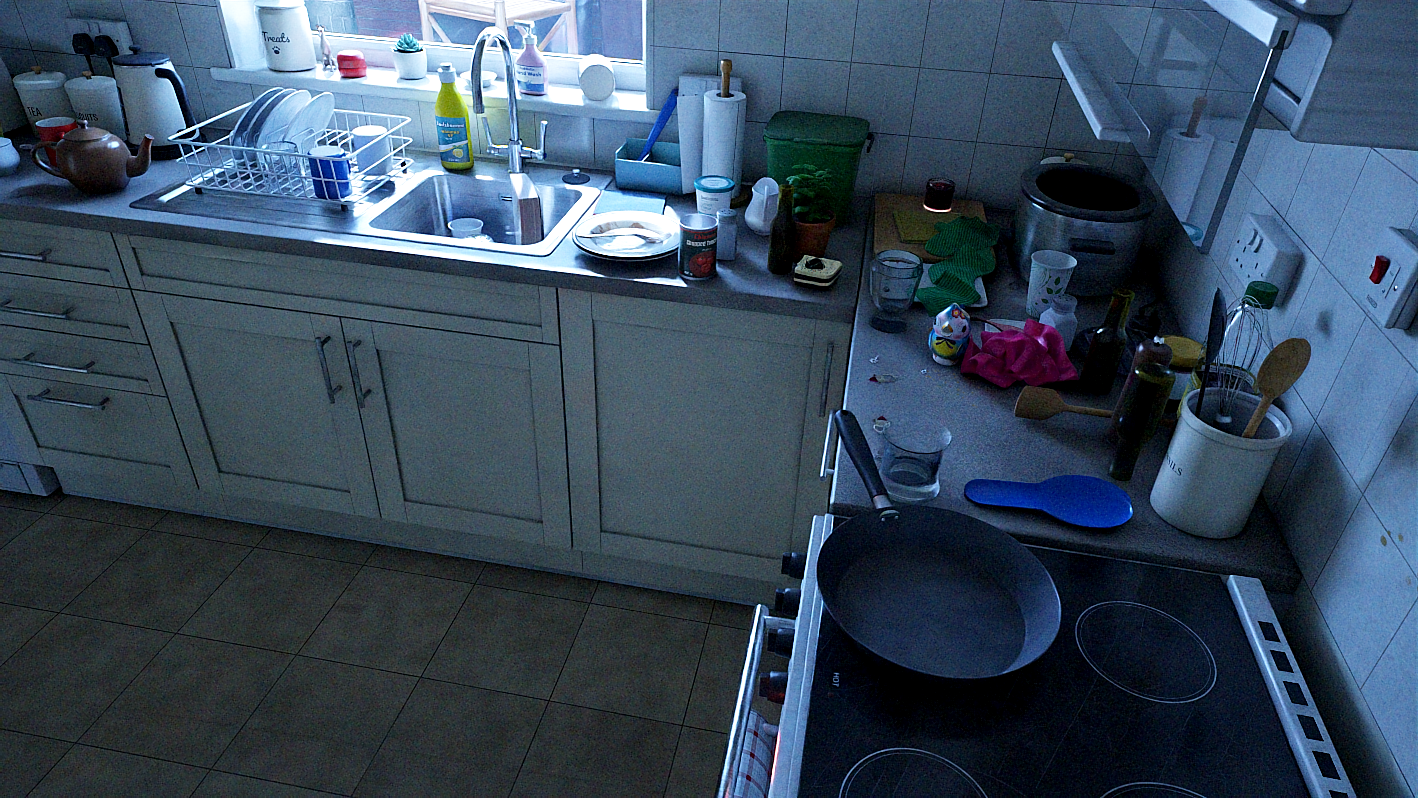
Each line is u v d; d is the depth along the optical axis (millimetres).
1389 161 1104
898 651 1046
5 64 2328
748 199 2180
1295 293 1288
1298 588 1189
